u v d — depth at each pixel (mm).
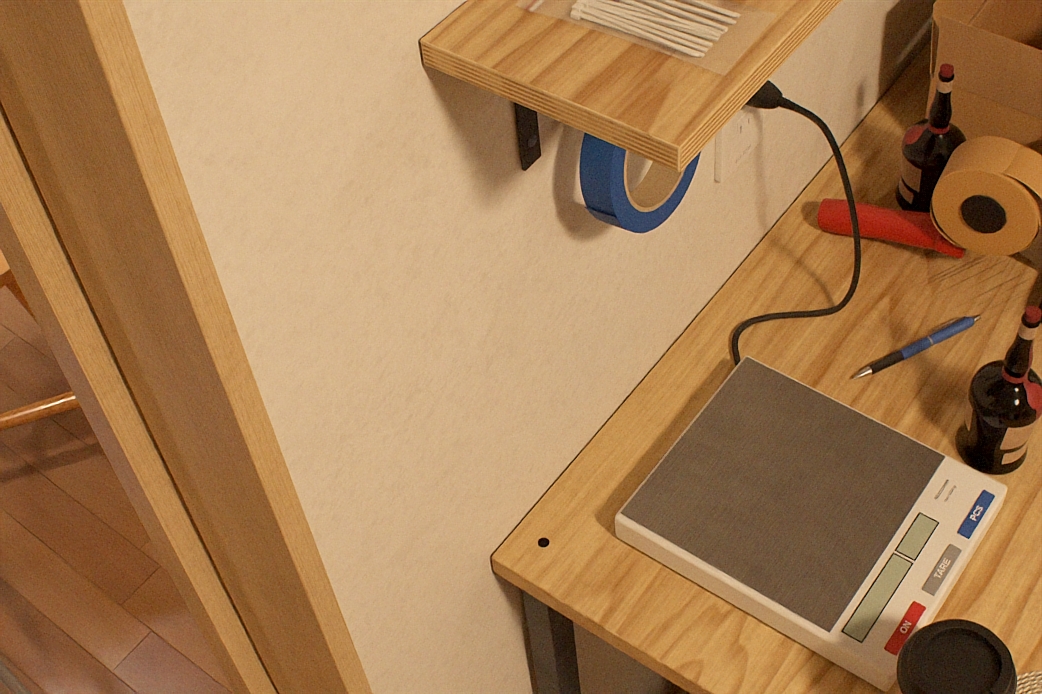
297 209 715
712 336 1221
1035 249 1210
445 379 920
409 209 799
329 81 690
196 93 617
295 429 801
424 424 923
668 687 1727
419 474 948
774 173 1252
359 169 743
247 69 638
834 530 1040
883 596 1002
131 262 683
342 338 800
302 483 832
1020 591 1027
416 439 923
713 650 1025
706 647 1027
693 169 948
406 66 737
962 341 1190
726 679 1008
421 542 994
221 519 890
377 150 749
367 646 996
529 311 976
